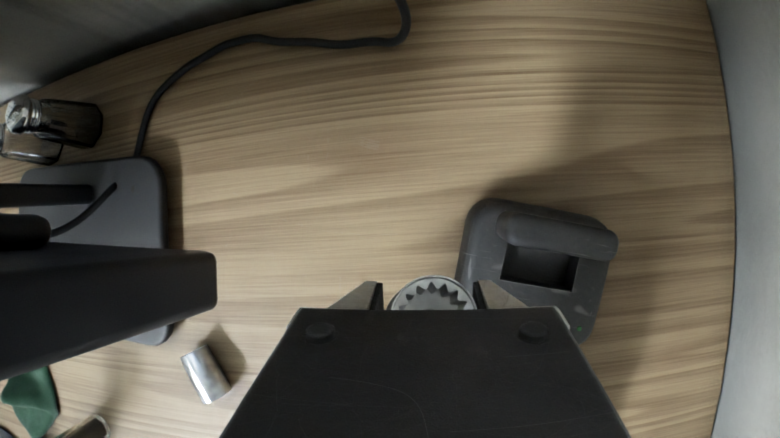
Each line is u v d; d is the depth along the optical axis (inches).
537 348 2.66
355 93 11.44
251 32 11.72
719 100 9.87
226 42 11.54
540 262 10.65
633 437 11.04
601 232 8.25
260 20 11.65
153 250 6.90
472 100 11.01
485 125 11.02
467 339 2.87
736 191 10.73
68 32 10.75
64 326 3.73
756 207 9.73
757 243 9.75
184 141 12.30
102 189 12.19
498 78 10.86
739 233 10.70
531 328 2.81
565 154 10.77
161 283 5.69
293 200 11.93
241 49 11.80
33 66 12.30
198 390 11.66
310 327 3.01
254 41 11.57
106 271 4.54
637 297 10.76
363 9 11.20
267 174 11.98
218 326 12.63
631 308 10.81
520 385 2.28
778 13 7.24
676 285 10.55
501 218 9.43
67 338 3.76
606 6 10.18
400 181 11.46
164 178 12.00
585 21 10.33
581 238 8.27
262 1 12.11
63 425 14.56
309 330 2.96
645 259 10.65
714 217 10.20
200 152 12.24
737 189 10.67
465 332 2.96
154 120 12.42
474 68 10.93
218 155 12.16
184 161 12.35
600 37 10.31
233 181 12.15
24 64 11.85
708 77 9.87
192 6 11.49
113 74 12.57
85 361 13.82
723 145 9.98
